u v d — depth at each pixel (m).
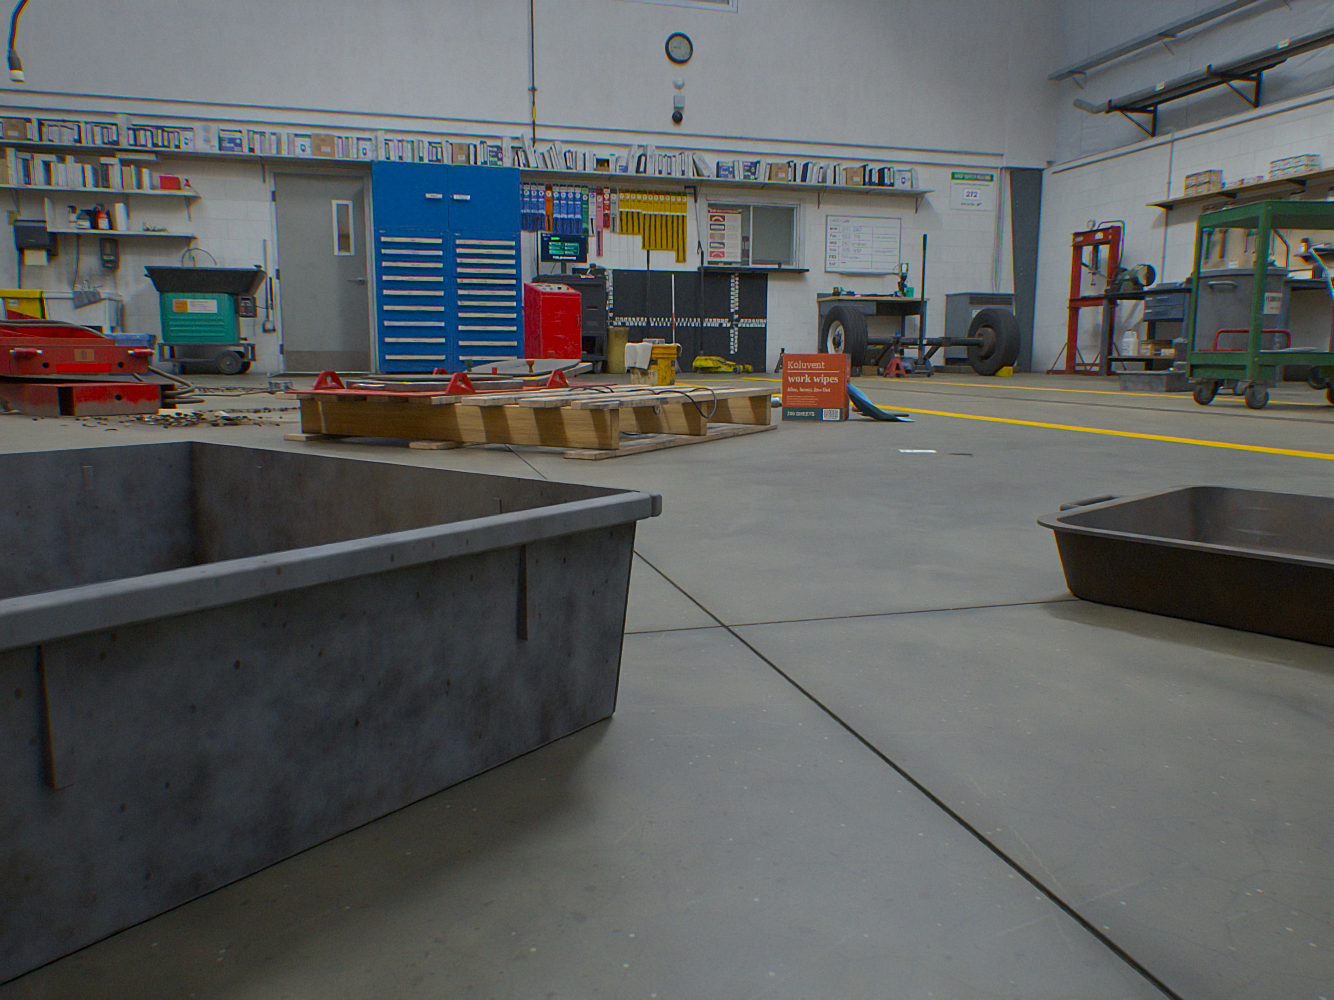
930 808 0.520
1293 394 6.042
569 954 0.393
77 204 10.068
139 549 0.933
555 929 0.409
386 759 0.501
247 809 0.442
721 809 0.518
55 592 0.360
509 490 0.700
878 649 0.799
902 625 0.870
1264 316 5.736
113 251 10.122
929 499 1.624
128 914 0.406
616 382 8.005
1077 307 11.789
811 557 1.159
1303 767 0.573
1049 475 1.952
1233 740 0.613
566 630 0.596
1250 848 0.479
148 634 0.393
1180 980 0.378
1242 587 0.844
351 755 0.483
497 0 10.862
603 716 0.640
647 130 11.475
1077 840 0.486
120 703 0.389
